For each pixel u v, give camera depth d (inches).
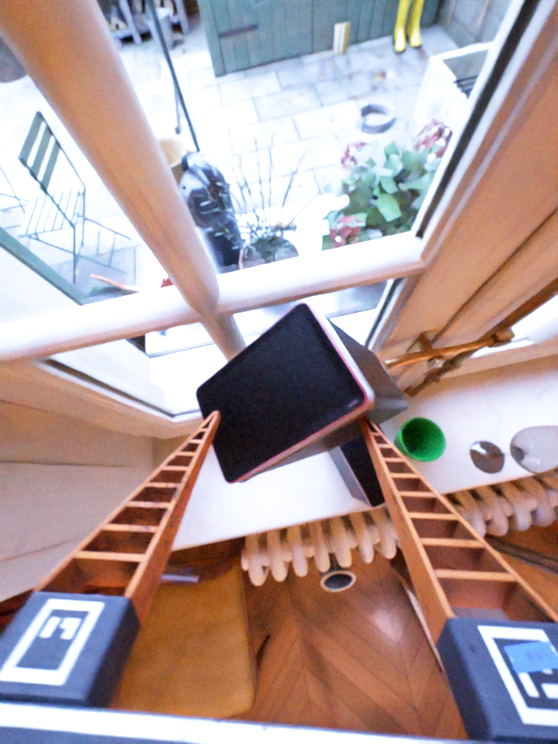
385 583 50.51
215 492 24.91
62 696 2.80
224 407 8.18
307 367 6.94
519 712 2.65
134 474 23.15
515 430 24.37
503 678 2.85
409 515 4.65
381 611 49.12
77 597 3.58
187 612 36.90
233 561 29.58
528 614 3.60
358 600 50.00
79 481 17.13
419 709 44.25
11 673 2.95
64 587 4.00
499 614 40.06
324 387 6.63
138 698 34.17
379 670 46.36
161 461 26.38
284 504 24.02
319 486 24.27
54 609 3.45
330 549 29.05
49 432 16.02
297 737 2.65
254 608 51.05
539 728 2.56
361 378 6.53
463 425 24.93
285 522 23.52
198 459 6.14
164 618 36.86
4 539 12.35
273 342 7.59
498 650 3.05
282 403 7.17
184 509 5.36
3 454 13.28
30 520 13.66
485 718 2.68
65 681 2.89
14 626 3.32
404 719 44.00
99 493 18.55
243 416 7.77
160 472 5.72
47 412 16.18
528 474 23.13
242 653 35.38
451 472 23.67
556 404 24.82
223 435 8.05
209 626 36.05
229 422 8.00
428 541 4.22
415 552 4.20
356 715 44.69
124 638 3.45
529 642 3.10
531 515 29.86
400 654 46.83
